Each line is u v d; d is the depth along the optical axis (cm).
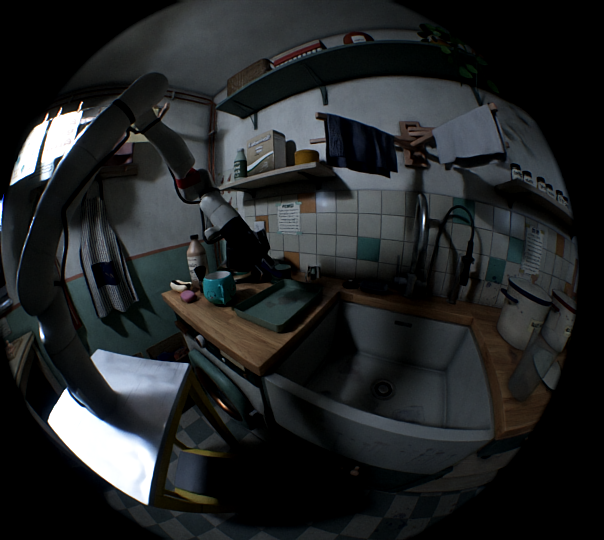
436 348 48.9
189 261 75.2
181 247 115.6
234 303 63.8
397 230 62.3
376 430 21.5
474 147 17.6
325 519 22.8
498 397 11.3
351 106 53.9
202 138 105.6
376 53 24.4
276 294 69.3
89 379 14.2
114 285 71.6
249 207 105.5
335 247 81.1
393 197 59.2
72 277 51.0
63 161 6.9
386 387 49.6
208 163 117.3
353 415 25.1
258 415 57.0
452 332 44.2
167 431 18.4
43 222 6.7
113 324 76.6
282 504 34.8
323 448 37.3
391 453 20.7
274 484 47.7
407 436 17.7
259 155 74.3
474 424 13.7
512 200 24.9
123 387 23.4
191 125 93.8
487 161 16.4
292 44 44.6
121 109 11.7
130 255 84.8
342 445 28.9
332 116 33.7
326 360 68.0
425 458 15.4
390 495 27.4
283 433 50.4
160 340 107.3
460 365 36.4
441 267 54.4
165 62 34.9
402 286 66.8
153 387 26.4
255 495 39.8
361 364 63.3
